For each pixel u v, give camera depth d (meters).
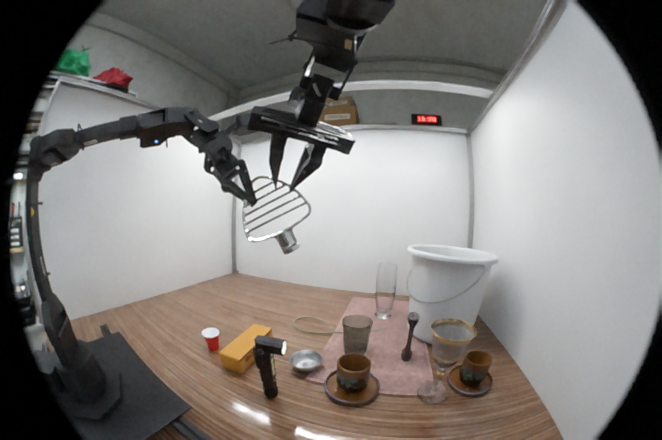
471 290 0.463
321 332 0.606
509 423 0.168
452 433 0.202
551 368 0.197
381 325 0.663
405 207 0.950
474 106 1.414
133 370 0.206
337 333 0.607
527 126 0.358
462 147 0.858
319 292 0.996
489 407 0.234
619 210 0.090
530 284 0.375
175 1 0.414
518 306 0.414
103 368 0.143
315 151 0.273
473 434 0.182
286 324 0.649
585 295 0.167
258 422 0.241
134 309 0.484
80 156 0.250
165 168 0.686
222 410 0.245
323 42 0.144
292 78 1.873
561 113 0.203
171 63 1.022
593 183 0.155
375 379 0.382
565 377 0.141
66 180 0.206
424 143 0.908
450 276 0.476
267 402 0.299
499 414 0.203
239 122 0.310
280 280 1.137
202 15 0.722
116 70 0.411
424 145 0.908
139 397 0.153
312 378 0.389
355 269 1.025
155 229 0.668
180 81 1.220
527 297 0.378
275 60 1.604
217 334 0.437
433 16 0.875
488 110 0.578
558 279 0.264
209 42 1.095
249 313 0.694
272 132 0.240
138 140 0.510
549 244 0.312
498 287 0.559
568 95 0.157
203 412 0.222
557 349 0.204
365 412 0.292
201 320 0.571
